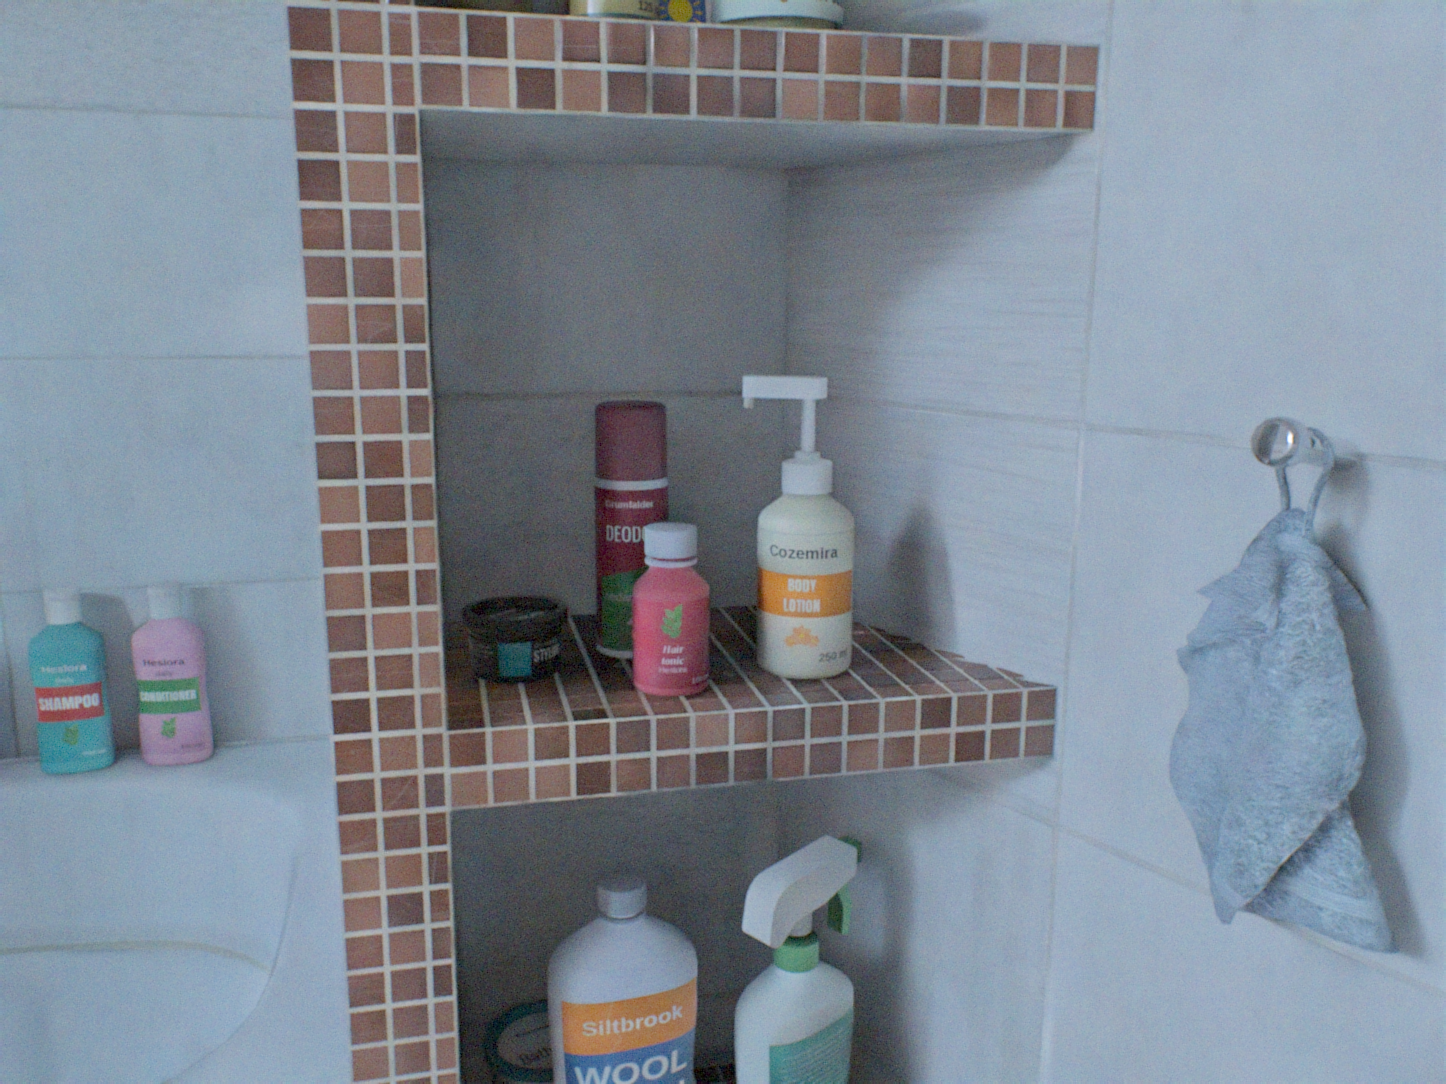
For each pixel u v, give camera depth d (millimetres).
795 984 816
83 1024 1330
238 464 1354
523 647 742
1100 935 747
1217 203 631
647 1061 776
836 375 883
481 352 876
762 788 995
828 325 884
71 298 1285
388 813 672
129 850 1311
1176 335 659
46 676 1298
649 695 731
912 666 789
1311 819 569
